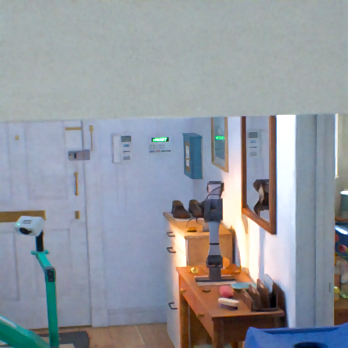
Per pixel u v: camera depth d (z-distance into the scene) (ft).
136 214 21.674
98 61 4.718
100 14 4.672
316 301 13.766
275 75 4.906
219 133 18.425
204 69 4.829
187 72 4.815
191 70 4.817
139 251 21.874
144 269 21.988
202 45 4.801
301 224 13.511
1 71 4.639
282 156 14.109
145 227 21.780
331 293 13.827
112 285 21.922
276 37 4.865
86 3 4.648
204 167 20.285
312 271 13.696
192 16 4.760
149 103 4.812
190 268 17.088
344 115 27.944
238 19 4.808
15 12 4.593
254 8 4.812
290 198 13.596
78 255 21.620
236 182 17.295
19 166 20.938
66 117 4.746
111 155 21.276
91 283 21.775
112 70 4.741
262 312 14.267
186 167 21.060
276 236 14.734
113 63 4.734
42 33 4.638
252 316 14.200
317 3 4.869
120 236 21.712
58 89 4.710
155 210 21.740
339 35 4.927
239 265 17.474
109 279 21.878
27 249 21.365
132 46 4.735
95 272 21.723
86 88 4.735
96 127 21.004
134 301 22.106
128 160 21.301
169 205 21.779
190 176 20.502
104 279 21.783
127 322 22.121
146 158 21.443
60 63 4.685
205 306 14.634
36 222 11.362
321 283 13.721
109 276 21.863
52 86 4.701
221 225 18.353
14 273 21.458
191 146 20.303
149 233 21.828
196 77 4.830
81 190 21.317
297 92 4.948
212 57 4.824
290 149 13.441
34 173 21.048
